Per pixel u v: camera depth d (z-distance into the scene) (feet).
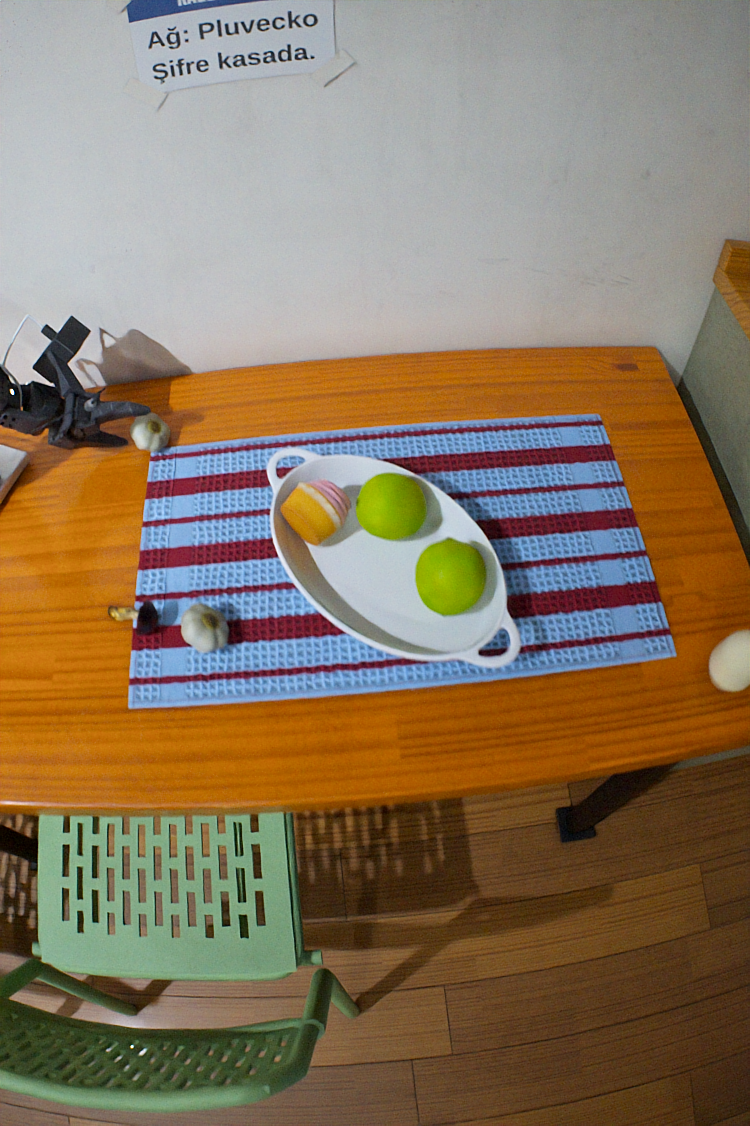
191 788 2.004
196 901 2.692
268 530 2.475
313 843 4.207
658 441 2.719
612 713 2.132
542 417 2.759
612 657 2.222
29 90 1.713
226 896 4.005
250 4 1.628
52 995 3.547
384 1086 3.361
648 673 2.201
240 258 2.469
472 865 4.133
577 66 1.892
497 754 2.070
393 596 2.318
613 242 2.543
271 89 1.902
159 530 2.479
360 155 2.159
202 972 2.517
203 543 2.450
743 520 2.778
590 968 3.745
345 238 2.453
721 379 2.825
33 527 2.497
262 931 2.629
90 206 2.156
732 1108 3.103
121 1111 3.153
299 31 1.733
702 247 2.562
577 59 1.869
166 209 2.233
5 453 2.618
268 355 2.905
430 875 4.102
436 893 4.040
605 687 2.179
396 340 2.914
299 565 2.368
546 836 4.222
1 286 2.357
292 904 2.707
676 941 3.799
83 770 2.017
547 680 2.195
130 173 2.079
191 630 2.126
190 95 1.872
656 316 2.889
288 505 2.296
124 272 2.432
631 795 3.310
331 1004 3.652
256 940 2.606
